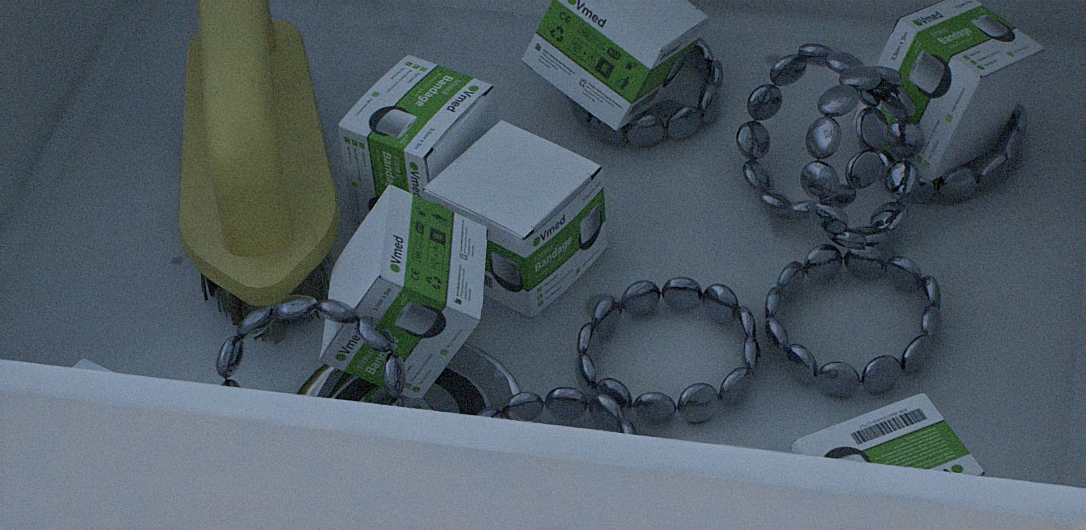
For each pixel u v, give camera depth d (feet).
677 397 2.856
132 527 1.592
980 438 2.782
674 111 3.131
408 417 1.456
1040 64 3.224
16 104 3.121
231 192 2.843
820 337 2.908
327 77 3.301
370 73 3.301
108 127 3.259
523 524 1.493
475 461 1.451
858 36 3.282
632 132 3.135
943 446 2.554
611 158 3.151
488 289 2.976
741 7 3.311
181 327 2.990
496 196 2.906
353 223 3.098
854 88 2.842
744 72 3.252
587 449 1.429
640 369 2.891
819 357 2.885
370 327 2.720
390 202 2.802
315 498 1.519
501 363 2.906
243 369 2.934
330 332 2.819
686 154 3.147
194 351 2.960
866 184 2.944
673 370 2.886
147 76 3.328
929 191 3.027
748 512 1.433
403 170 2.963
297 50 3.156
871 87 2.859
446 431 1.446
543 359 2.912
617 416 2.781
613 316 2.907
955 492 1.388
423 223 2.810
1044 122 3.144
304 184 2.975
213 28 2.944
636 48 3.034
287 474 1.504
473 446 1.440
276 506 1.535
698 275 2.993
